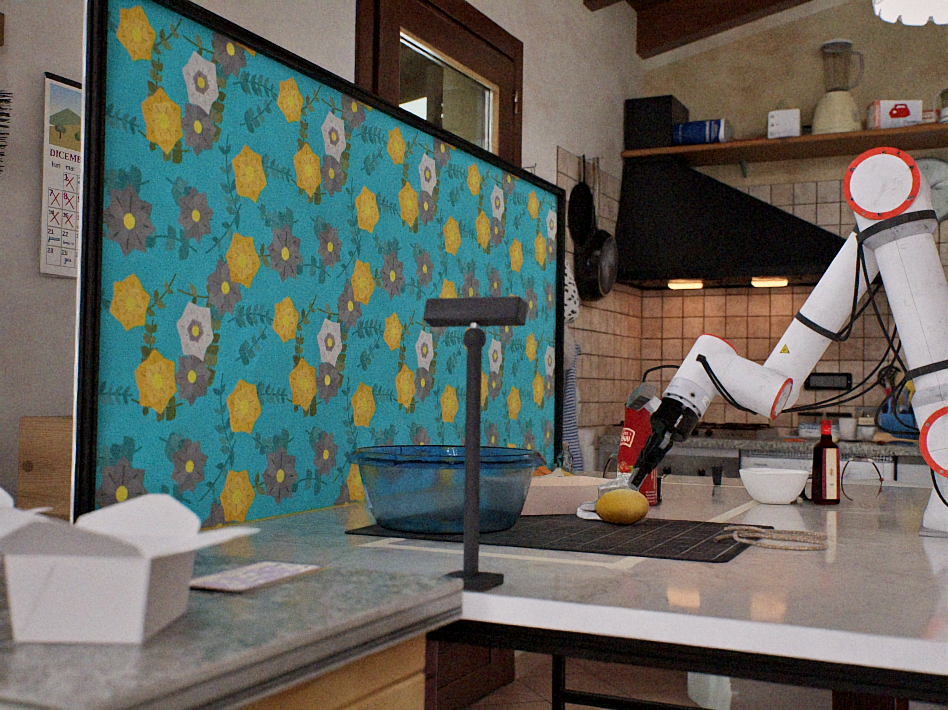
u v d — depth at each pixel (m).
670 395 1.950
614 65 5.113
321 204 2.058
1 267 2.002
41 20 2.087
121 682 0.697
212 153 1.766
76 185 2.140
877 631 1.082
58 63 2.123
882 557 1.575
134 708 0.682
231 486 1.811
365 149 2.206
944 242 4.878
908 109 4.728
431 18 3.453
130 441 1.596
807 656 1.092
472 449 1.287
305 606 0.942
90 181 1.507
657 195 5.068
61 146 2.107
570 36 4.599
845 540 1.751
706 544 1.655
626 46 5.273
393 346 2.311
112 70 1.564
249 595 0.988
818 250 4.645
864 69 5.058
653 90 5.491
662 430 1.907
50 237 2.082
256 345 1.873
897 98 4.991
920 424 1.754
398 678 1.037
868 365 4.992
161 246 1.656
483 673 3.792
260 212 1.884
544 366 3.116
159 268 1.652
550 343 3.160
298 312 1.988
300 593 1.001
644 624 1.162
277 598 0.976
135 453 1.606
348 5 3.052
